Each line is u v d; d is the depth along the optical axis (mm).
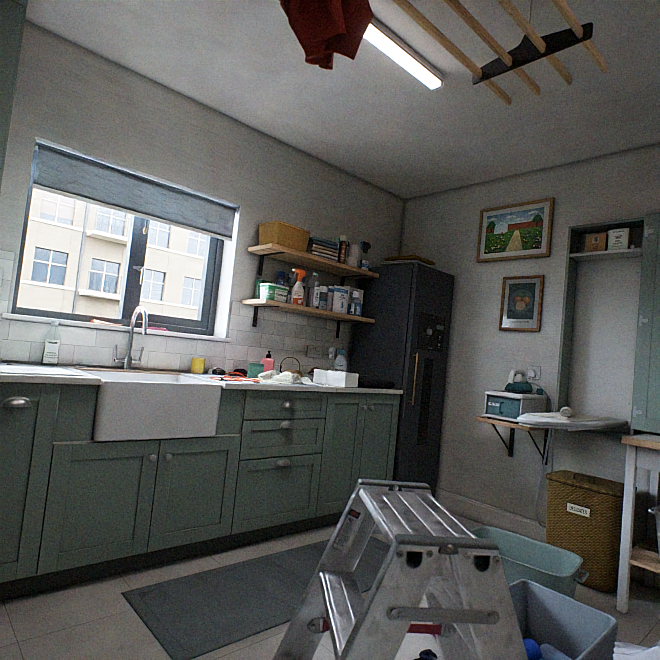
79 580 2061
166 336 2843
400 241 4305
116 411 2061
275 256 3270
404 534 919
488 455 3458
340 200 3783
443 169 3572
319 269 3599
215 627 1828
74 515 1984
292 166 3448
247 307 3211
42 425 1888
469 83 2464
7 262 2286
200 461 2369
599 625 1733
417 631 1278
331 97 2733
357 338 3834
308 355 3578
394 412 3376
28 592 1932
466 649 1296
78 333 2507
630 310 2878
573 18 1476
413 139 3143
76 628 1746
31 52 2336
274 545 2666
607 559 2481
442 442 3754
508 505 3308
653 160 2888
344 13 1255
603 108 2566
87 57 2507
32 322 2372
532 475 3210
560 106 2589
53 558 1928
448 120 2855
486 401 3073
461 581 904
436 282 3633
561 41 1580
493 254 3589
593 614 1753
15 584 1900
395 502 1183
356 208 3909
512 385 3031
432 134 3049
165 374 2711
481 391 3556
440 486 3723
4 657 1557
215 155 3028
